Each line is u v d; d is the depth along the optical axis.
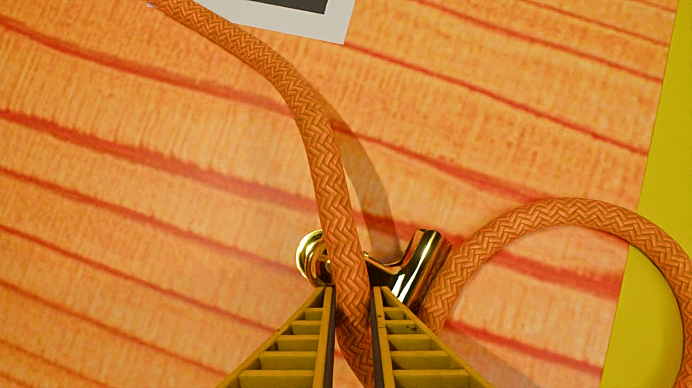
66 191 0.212
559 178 0.193
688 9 0.198
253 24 0.215
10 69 0.223
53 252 0.209
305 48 0.211
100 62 0.219
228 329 0.197
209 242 0.203
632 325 0.183
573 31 0.201
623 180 0.191
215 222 0.204
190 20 0.208
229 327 0.197
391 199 0.198
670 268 0.177
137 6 0.222
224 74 0.213
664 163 0.190
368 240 0.197
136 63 0.218
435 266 0.189
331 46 0.210
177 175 0.208
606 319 0.184
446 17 0.207
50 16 0.225
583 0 0.203
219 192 0.206
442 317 0.182
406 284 0.182
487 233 0.184
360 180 0.201
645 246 0.179
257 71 0.212
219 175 0.207
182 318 0.200
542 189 0.193
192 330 0.199
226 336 0.197
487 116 0.200
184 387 0.196
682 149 0.190
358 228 0.198
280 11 0.214
